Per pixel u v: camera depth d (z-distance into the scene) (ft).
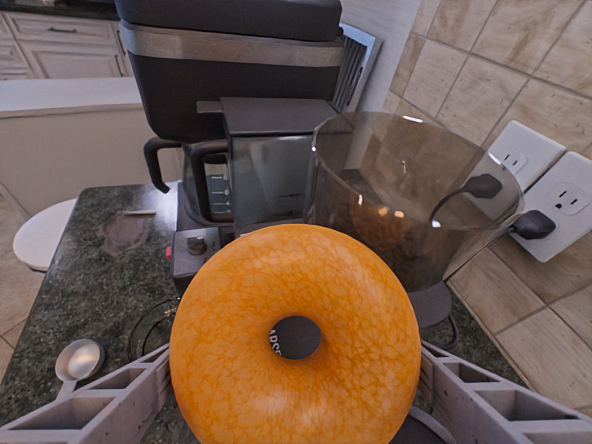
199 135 0.955
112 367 0.993
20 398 0.891
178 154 7.220
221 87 0.857
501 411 0.234
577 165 0.867
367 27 1.950
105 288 1.211
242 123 0.730
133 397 0.241
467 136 1.281
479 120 1.214
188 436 0.880
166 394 0.296
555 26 0.915
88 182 4.187
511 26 1.043
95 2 5.615
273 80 0.890
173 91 0.824
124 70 6.372
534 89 0.997
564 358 1.009
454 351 1.214
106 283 1.229
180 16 0.701
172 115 0.875
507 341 1.214
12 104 3.223
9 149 3.415
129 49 0.753
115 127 3.838
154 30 0.706
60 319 1.090
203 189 0.843
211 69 0.811
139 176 4.530
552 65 0.937
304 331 0.554
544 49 0.953
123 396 0.231
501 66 1.097
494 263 1.229
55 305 1.127
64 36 5.630
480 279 1.307
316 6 0.776
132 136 4.035
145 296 1.209
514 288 1.156
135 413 0.243
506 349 1.223
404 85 1.635
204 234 1.228
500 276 1.209
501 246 1.189
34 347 1.005
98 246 1.369
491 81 1.143
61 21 5.450
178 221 1.413
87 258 1.310
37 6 5.170
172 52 0.749
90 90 3.792
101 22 5.651
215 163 1.189
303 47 0.841
